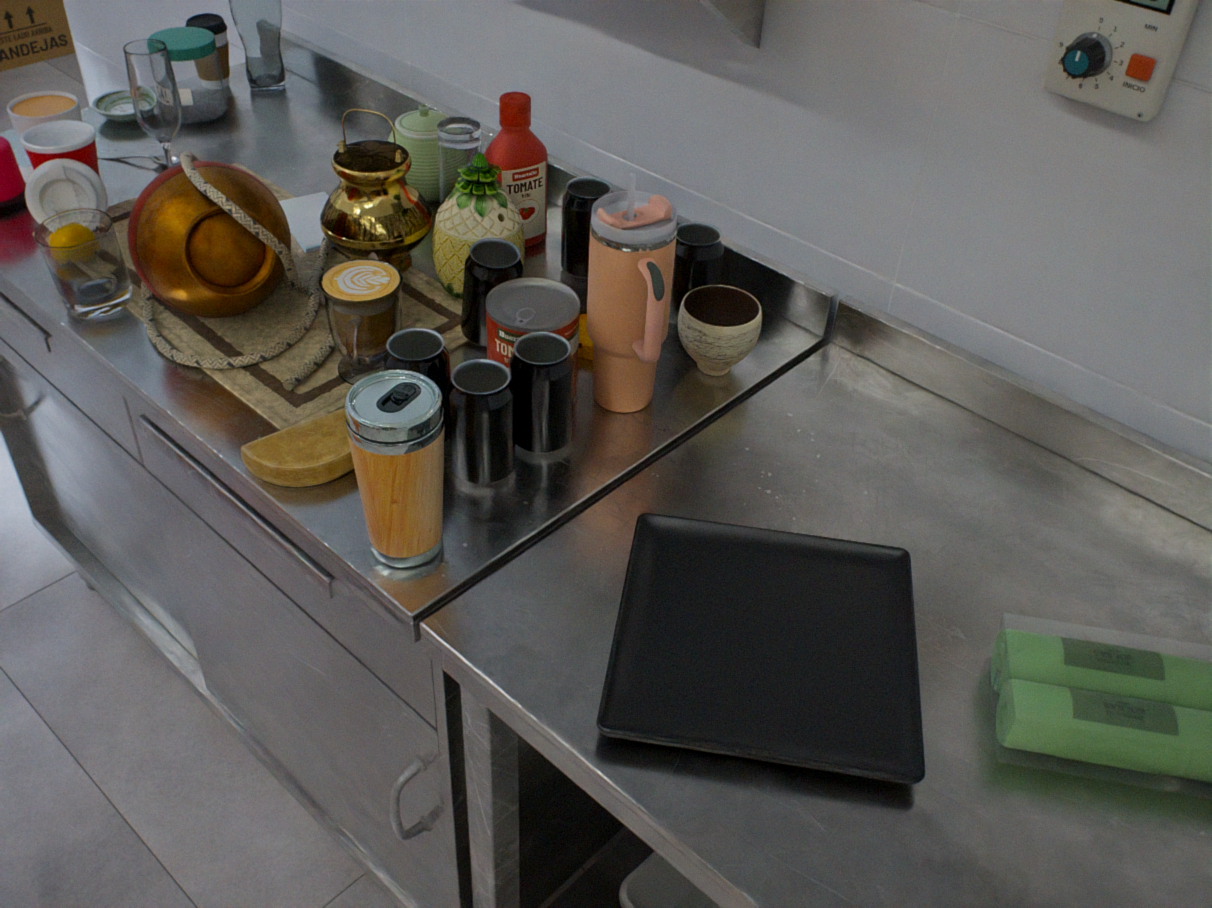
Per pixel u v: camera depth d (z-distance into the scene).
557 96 1.622
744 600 1.038
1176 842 0.878
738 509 1.150
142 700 1.996
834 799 0.895
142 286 1.358
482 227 1.358
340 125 1.803
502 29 1.639
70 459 1.829
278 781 1.708
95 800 1.841
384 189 1.377
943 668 1.002
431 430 0.976
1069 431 1.214
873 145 1.299
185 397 1.253
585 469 1.188
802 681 0.969
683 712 0.939
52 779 1.868
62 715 1.965
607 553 1.094
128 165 1.669
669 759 0.918
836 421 1.268
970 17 1.156
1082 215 1.165
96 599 2.170
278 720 1.594
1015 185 1.201
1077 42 1.030
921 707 0.968
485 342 1.334
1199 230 1.092
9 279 1.422
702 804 0.887
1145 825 0.889
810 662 0.985
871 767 0.899
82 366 1.469
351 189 1.378
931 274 1.322
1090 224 1.164
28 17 4.033
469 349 1.346
